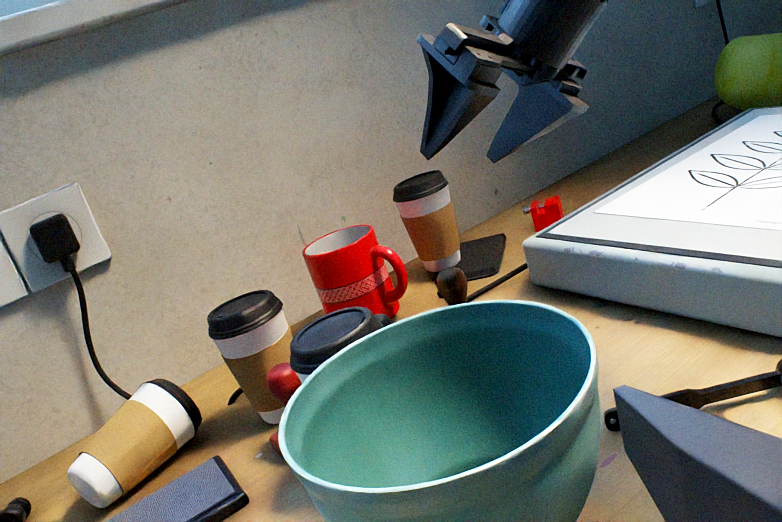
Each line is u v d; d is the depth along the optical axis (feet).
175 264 2.225
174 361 2.263
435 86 1.392
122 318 2.152
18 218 1.925
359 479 1.178
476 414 1.281
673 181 2.015
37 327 2.016
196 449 1.790
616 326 1.668
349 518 0.863
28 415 2.030
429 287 2.357
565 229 1.943
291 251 2.448
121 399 2.181
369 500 0.808
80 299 2.003
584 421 0.869
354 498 0.819
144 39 2.079
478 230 2.786
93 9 1.907
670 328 1.572
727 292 1.419
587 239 1.819
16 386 2.002
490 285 2.134
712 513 0.193
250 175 2.327
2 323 1.961
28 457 2.044
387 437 1.257
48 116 1.959
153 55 2.100
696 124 3.231
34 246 1.957
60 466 1.965
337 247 2.317
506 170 2.952
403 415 1.280
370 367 1.252
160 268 2.199
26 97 1.920
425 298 2.273
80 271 2.041
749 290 1.368
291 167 2.406
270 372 1.567
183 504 1.474
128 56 2.060
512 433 1.242
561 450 0.833
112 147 2.070
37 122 1.945
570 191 2.874
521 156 2.989
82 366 2.102
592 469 0.917
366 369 1.247
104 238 2.092
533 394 1.211
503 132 1.667
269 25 2.293
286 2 2.315
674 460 0.205
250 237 2.356
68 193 1.991
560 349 1.115
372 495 0.802
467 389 1.286
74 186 1.998
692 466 0.194
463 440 1.280
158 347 2.227
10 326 1.974
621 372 1.471
